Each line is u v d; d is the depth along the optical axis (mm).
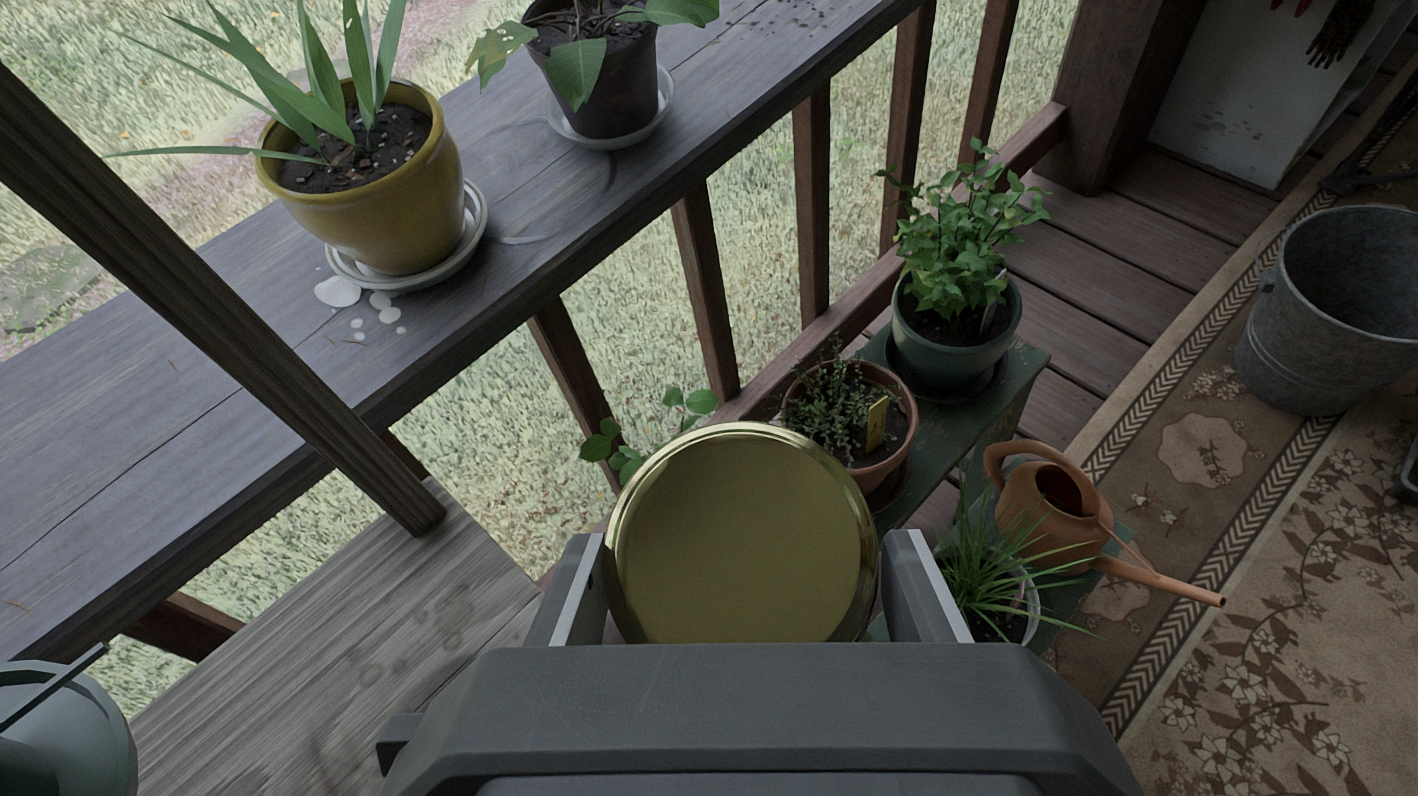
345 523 2403
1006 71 3238
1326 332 1165
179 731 448
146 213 289
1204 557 1231
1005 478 1083
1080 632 1189
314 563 2325
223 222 3165
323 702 448
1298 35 1404
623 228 645
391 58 550
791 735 122
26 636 489
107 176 275
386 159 550
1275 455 1308
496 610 465
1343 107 1653
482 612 465
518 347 2722
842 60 739
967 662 135
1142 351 1442
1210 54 1517
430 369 578
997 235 770
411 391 577
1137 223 1598
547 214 637
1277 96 1487
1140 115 1545
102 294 3030
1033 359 910
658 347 2641
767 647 139
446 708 135
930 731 122
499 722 125
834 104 3228
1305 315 1176
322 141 554
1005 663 135
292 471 541
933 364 825
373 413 563
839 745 120
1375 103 1692
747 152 3127
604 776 119
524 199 649
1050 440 1365
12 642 488
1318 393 1272
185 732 448
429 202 548
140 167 3421
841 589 186
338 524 2373
